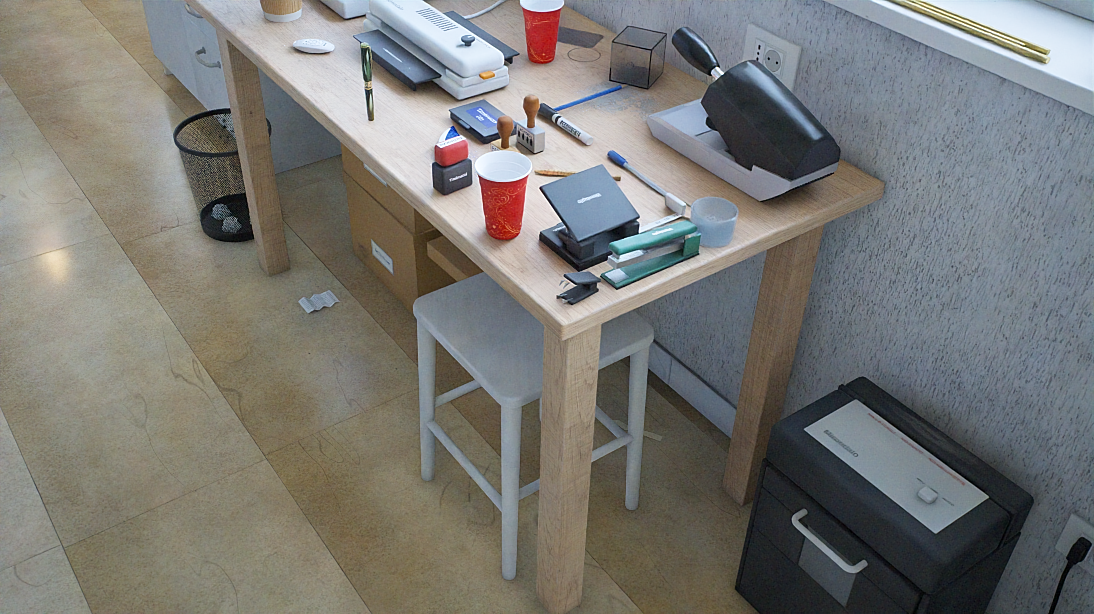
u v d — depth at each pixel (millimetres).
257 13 2090
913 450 1603
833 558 1568
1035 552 1661
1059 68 1359
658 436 2217
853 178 1638
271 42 1985
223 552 1956
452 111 1749
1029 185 1442
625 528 2020
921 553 1464
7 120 3230
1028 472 1616
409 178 1610
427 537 1993
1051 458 1572
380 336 2458
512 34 2040
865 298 1767
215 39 2855
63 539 1974
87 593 1881
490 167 1468
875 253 1713
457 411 2265
